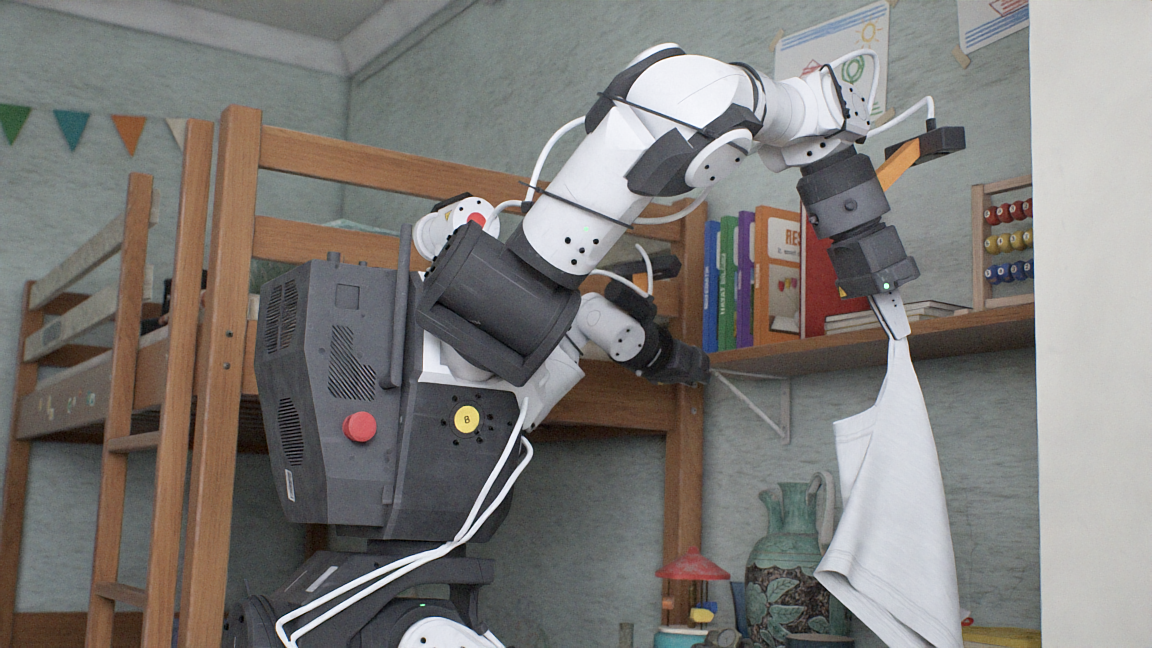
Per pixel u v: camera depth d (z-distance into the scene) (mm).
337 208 4265
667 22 2713
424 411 1404
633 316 2020
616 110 1211
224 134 2014
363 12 3991
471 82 3512
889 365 1448
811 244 2017
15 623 3538
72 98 3846
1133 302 1055
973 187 1785
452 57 3639
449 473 1425
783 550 1943
